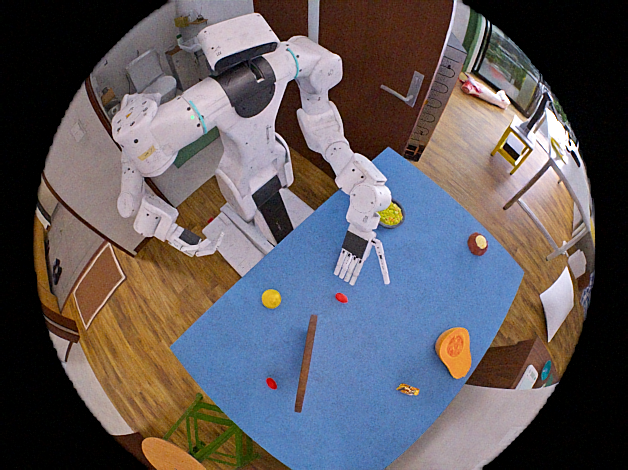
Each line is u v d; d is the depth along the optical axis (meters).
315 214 0.965
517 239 1.763
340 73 0.590
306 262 0.897
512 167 2.069
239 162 0.649
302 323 0.821
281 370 0.762
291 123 1.736
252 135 0.562
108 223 1.271
